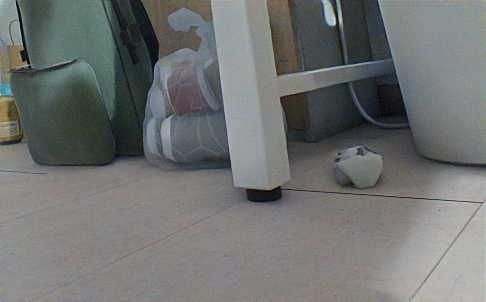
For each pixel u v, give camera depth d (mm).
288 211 422
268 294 274
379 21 992
